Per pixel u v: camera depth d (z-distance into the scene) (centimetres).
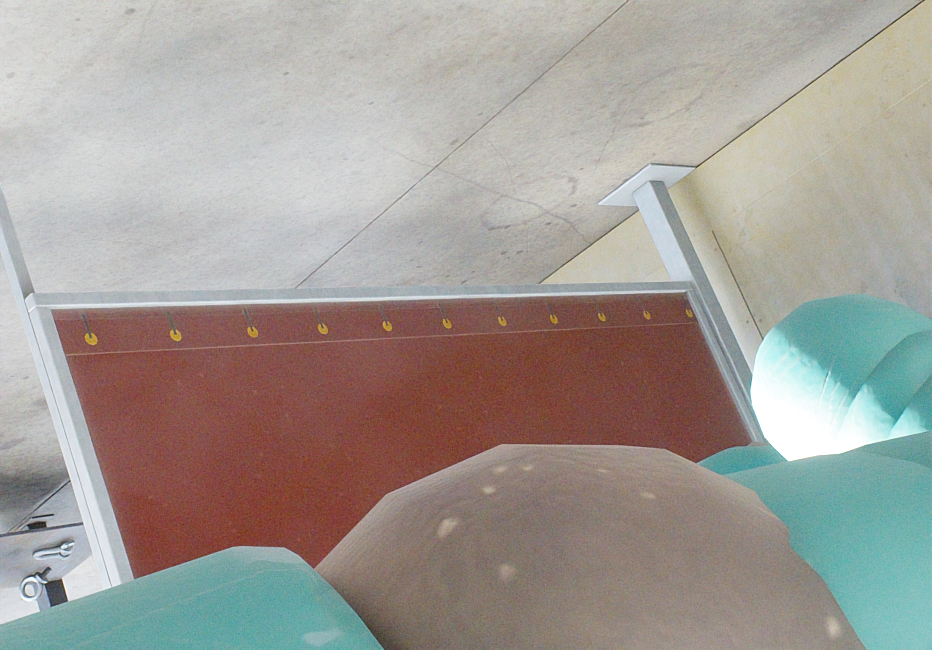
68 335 246.4
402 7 263.9
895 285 348.5
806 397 9.2
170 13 240.6
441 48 281.8
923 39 342.7
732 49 329.1
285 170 303.2
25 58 237.8
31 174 269.7
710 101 350.1
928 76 342.0
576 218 386.2
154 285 330.0
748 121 369.7
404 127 305.2
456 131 315.5
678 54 321.4
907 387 8.9
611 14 295.3
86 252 304.3
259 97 273.8
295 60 266.8
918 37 343.5
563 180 360.4
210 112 272.4
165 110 266.3
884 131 349.5
